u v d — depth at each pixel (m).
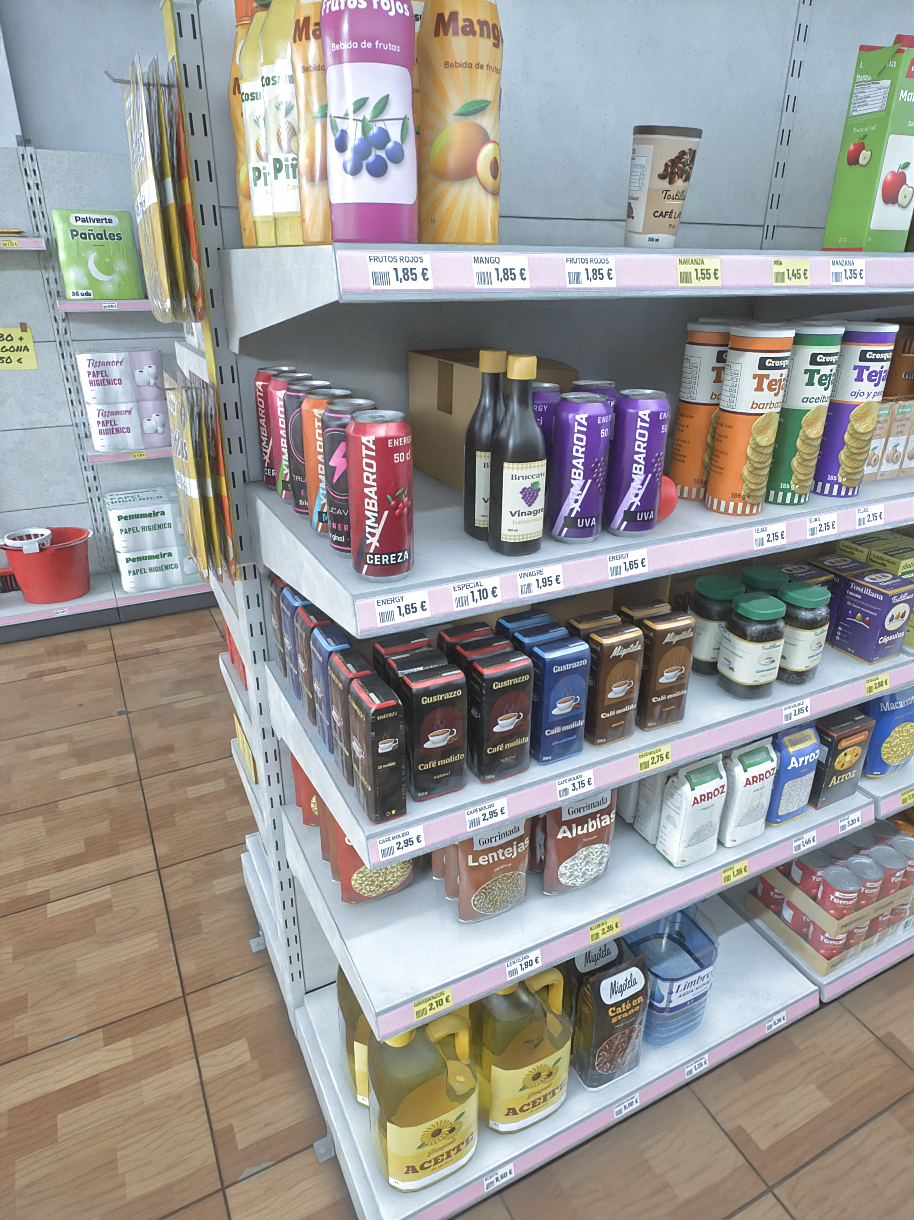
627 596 1.360
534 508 0.844
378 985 1.049
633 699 1.042
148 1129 1.488
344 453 0.794
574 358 1.318
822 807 1.394
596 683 1.010
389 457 0.729
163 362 3.513
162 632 3.470
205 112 0.944
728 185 1.326
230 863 2.145
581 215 1.223
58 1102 1.534
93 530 3.651
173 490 3.649
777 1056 1.633
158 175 0.907
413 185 0.653
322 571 0.831
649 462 0.880
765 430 0.959
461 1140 1.256
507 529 0.846
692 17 1.182
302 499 0.958
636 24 1.147
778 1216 1.359
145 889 2.054
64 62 3.082
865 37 1.338
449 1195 1.261
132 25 3.135
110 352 3.121
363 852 0.898
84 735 2.716
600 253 0.732
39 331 3.252
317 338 1.110
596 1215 1.358
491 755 0.954
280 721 1.231
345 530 0.830
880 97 0.864
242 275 0.910
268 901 1.846
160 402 3.258
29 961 1.841
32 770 2.528
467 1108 1.235
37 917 1.964
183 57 0.913
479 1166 1.301
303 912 1.519
